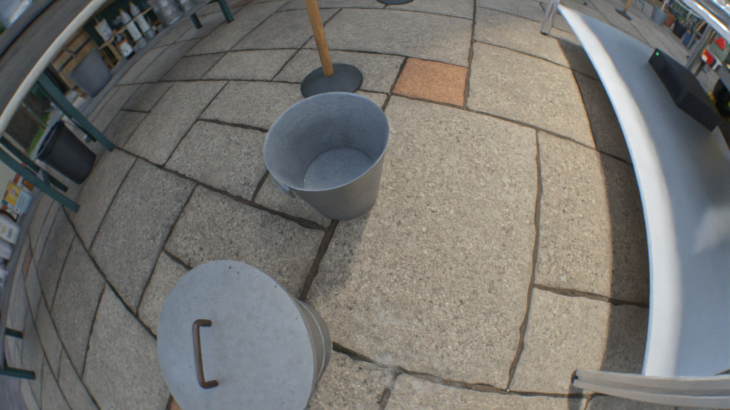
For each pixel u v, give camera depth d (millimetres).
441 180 762
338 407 482
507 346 512
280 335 317
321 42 843
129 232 787
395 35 1211
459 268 631
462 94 939
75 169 926
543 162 755
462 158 793
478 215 695
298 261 684
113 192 915
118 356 526
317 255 687
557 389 419
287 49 1257
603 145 762
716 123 413
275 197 791
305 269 671
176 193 850
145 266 707
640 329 422
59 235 835
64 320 572
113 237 783
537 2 1499
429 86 975
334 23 1361
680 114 530
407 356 537
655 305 286
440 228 690
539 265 599
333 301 623
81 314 598
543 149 780
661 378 159
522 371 469
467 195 729
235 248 718
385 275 644
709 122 447
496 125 848
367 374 523
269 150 571
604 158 734
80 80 816
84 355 501
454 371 503
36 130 2427
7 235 423
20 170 475
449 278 621
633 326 436
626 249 560
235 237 736
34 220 963
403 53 1113
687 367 168
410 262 654
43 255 774
